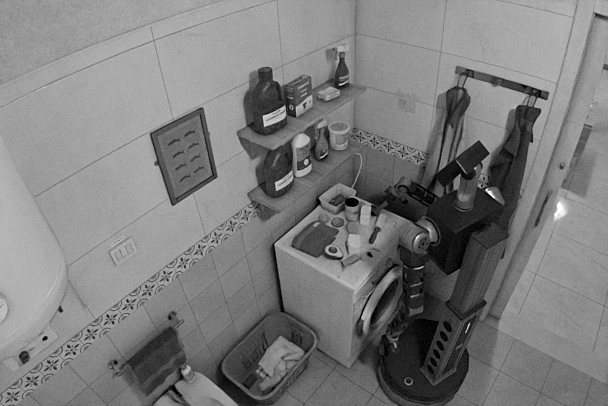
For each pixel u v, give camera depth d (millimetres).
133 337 1671
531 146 1802
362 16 2018
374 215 2291
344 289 1965
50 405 1405
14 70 919
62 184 1168
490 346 2502
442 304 2799
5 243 690
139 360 1629
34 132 1034
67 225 1234
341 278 1967
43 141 1067
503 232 1460
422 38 1876
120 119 1251
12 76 921
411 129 2223
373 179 2629
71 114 1107
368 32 2052
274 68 1731
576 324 2547
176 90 1382
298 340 2525
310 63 1911
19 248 729
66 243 1253
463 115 1873
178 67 1348
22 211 749
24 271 743
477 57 1748
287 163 1886
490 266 1521
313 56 1907
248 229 2045
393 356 2242
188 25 1305
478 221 1473
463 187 1478
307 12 1745
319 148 2043
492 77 1746
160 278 1675
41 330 813
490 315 2690
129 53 1179
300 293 2293
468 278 1559
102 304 1470
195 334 2025
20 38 897
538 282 2872
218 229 1859
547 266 2985
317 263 2050
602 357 2318
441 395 2045
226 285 2080
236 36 1492
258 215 2066
